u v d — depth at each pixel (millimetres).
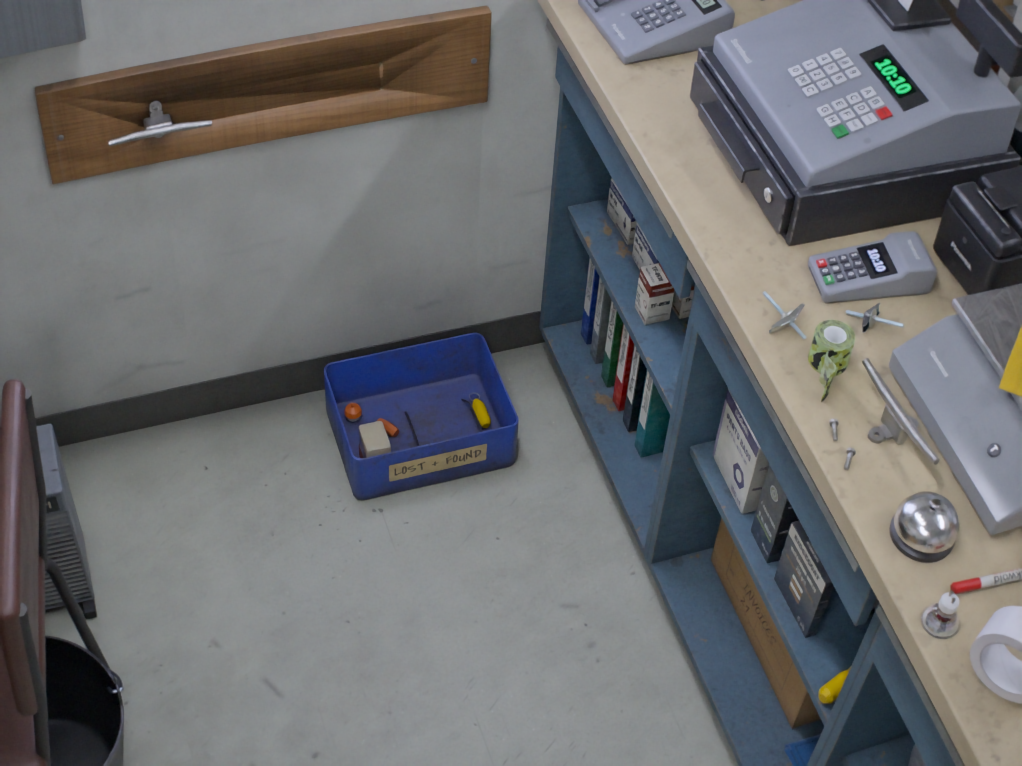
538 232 3065
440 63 2639
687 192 2221
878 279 2069
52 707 2616
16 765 2065
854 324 2058
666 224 2247
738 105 2213
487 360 3136
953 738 1668
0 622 1806
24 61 2373
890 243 2101
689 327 2377
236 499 2998
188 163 2649
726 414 2456
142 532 2933
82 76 2436
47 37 2233
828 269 2089
